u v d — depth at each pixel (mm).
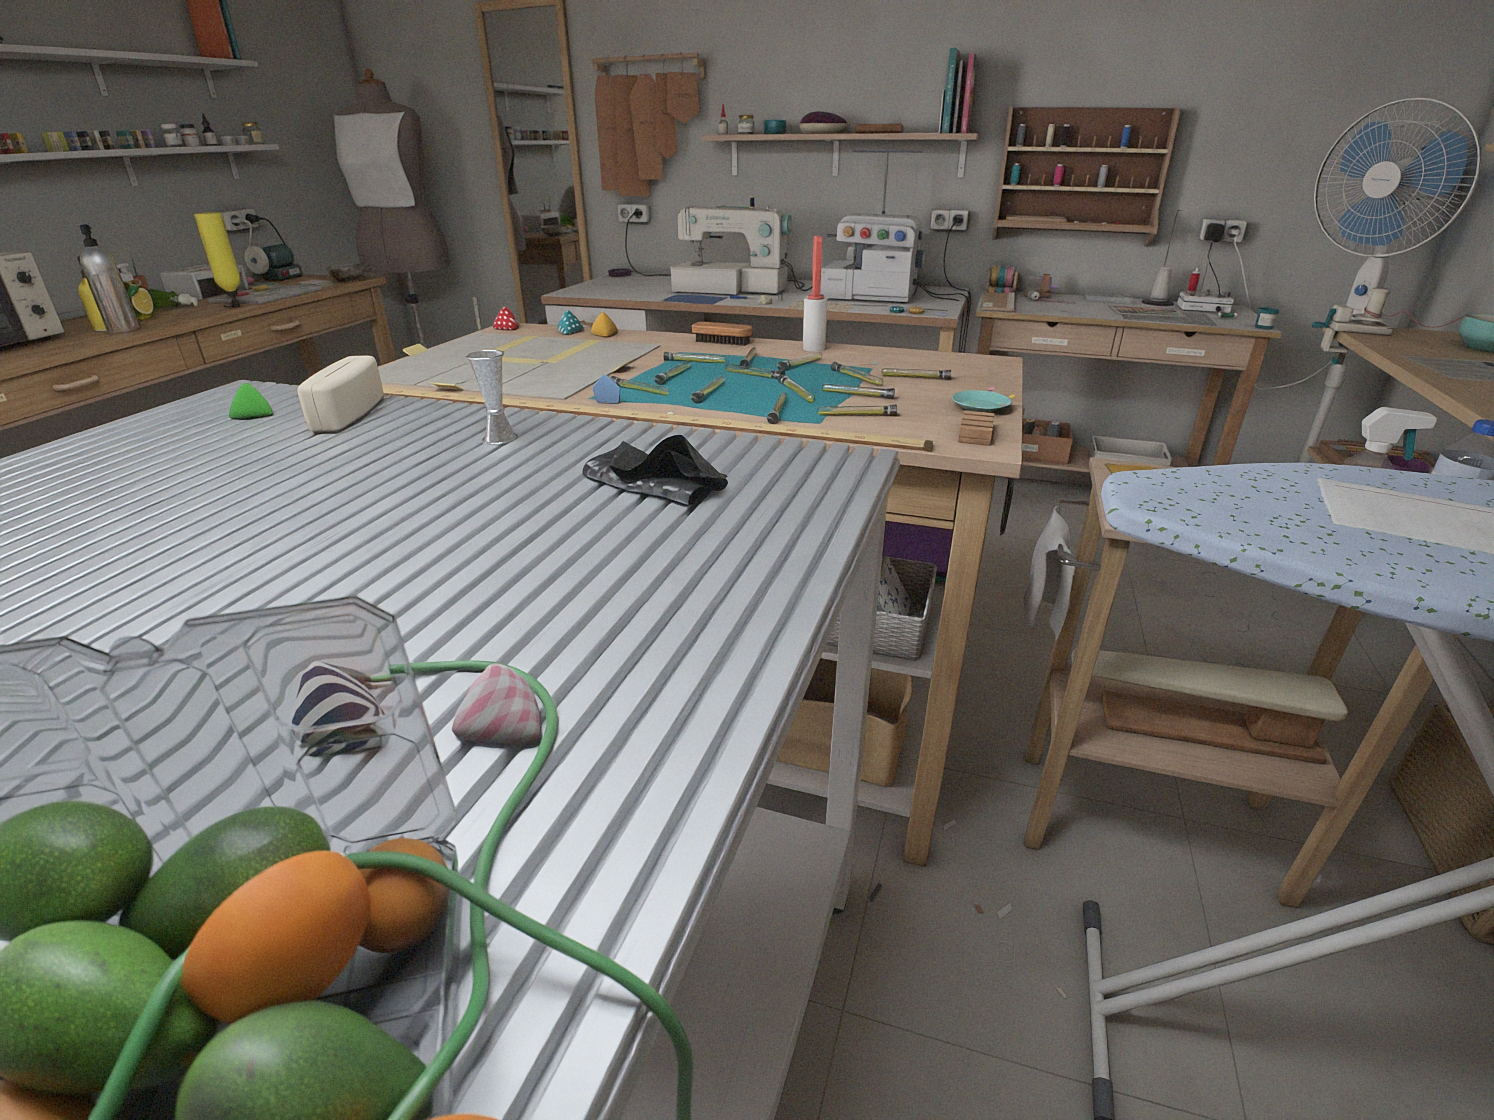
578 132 2943
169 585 649
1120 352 2327
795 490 832
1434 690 1835
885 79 2525
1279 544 659
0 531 748
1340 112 2174
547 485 833
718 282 2631
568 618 599
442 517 764
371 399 1071
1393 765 1613
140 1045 247
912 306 2450
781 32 2554
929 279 2799
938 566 1436
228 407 1109
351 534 743
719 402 1190
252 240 2802
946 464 992
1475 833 1282
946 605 1119
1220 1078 1068
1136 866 1402
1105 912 1318
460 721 469
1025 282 2697
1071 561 1147
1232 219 2399
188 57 2305
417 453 926
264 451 940
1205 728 1326
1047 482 3001
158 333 2037
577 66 2821
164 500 819
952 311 2376
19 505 806
